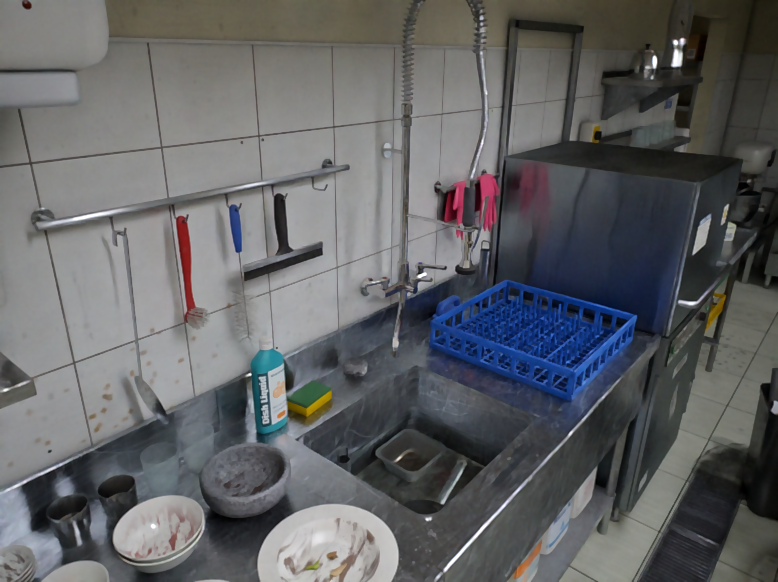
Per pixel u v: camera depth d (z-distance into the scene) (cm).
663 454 258.0
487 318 212.7
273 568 105.6
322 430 154.8
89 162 110.3
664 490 259.0
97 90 108.1
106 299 119.6
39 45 68.7
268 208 146.1
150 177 120.3
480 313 214.6
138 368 120.8
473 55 197.2
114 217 116.6
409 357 187.4
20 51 67.5
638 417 217.6
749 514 246.2
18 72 70.2
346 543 115.0
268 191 144.7
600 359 176.3
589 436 169.3
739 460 278.7
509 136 229.7
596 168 203.5
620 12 282.4
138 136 116.2
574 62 253.7
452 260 220.2
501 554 136.0
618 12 280.6
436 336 201.4
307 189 154.6
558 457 144.5
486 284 221.2
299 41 140.7
